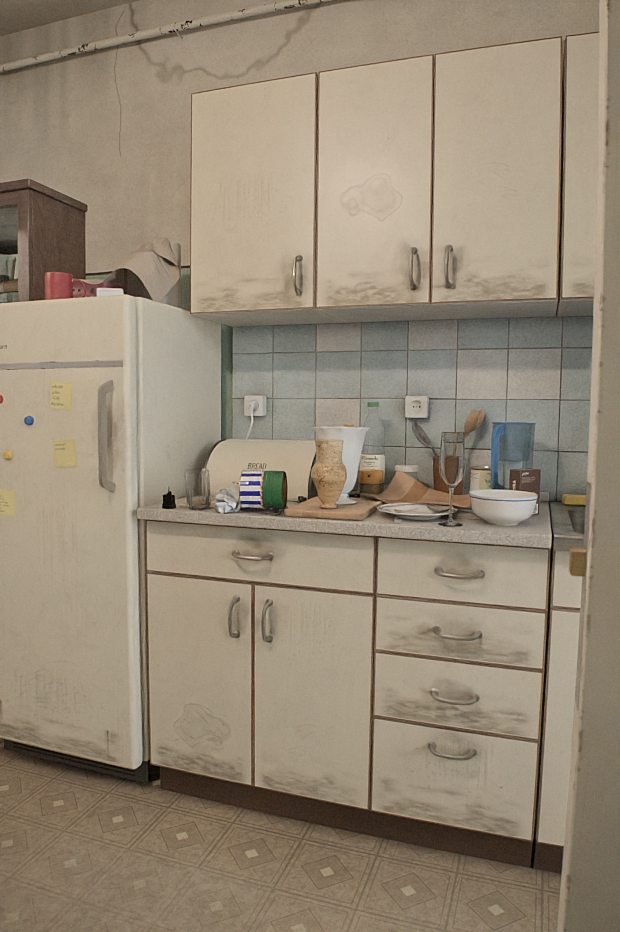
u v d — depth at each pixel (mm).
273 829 1750
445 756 1543
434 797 1607
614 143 440
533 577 1490
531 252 1669
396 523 1571
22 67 2504
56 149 2479
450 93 1701
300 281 1877
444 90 1705
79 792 1903
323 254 1849
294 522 1628
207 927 1396
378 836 1717
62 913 1422
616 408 454
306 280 1871
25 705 1963
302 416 2225
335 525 1594
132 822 1767
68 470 1840
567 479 1965
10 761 2063
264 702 1740
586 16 1851
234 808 1843
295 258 1839
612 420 455
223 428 2336
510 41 1925
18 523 1914
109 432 1785
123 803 1855
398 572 1593
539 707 1507
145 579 1869
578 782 481
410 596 1587
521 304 1741
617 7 432
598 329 457
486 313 1909
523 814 1538
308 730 1704
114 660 1840
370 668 1635
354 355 2150
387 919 1426
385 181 1776
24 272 2204
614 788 473
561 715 1492
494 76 1662
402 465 2024
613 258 446
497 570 1516
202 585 1773
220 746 1795
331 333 2169
